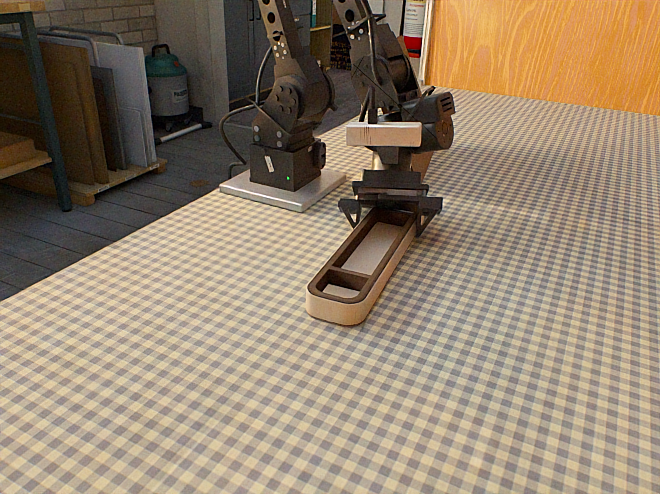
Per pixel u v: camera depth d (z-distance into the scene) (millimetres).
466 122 1368
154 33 3632
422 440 460
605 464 445
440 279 693
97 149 2496
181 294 643
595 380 534
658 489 425
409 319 614
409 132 642
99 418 470
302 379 522
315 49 5275
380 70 725
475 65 1668
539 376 537
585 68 1535
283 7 814
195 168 3008
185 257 721
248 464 433
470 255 752
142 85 2678
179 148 3302
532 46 1574
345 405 493
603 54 1501
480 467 438
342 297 590
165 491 409
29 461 429
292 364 540
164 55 3457
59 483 412
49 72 2371
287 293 653
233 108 4096
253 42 4010
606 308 647
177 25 3559
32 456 433
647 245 797
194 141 3433
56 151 2331
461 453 450
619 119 1447
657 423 487
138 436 454
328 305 590
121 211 2487
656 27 1421
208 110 3711
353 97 4645
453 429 472
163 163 2897
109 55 2686
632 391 522
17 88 2507
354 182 750
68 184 2567
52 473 420
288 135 847
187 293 645
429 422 479
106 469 424
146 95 2716
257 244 760
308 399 498
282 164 881
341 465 435
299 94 815
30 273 1993
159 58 3404
